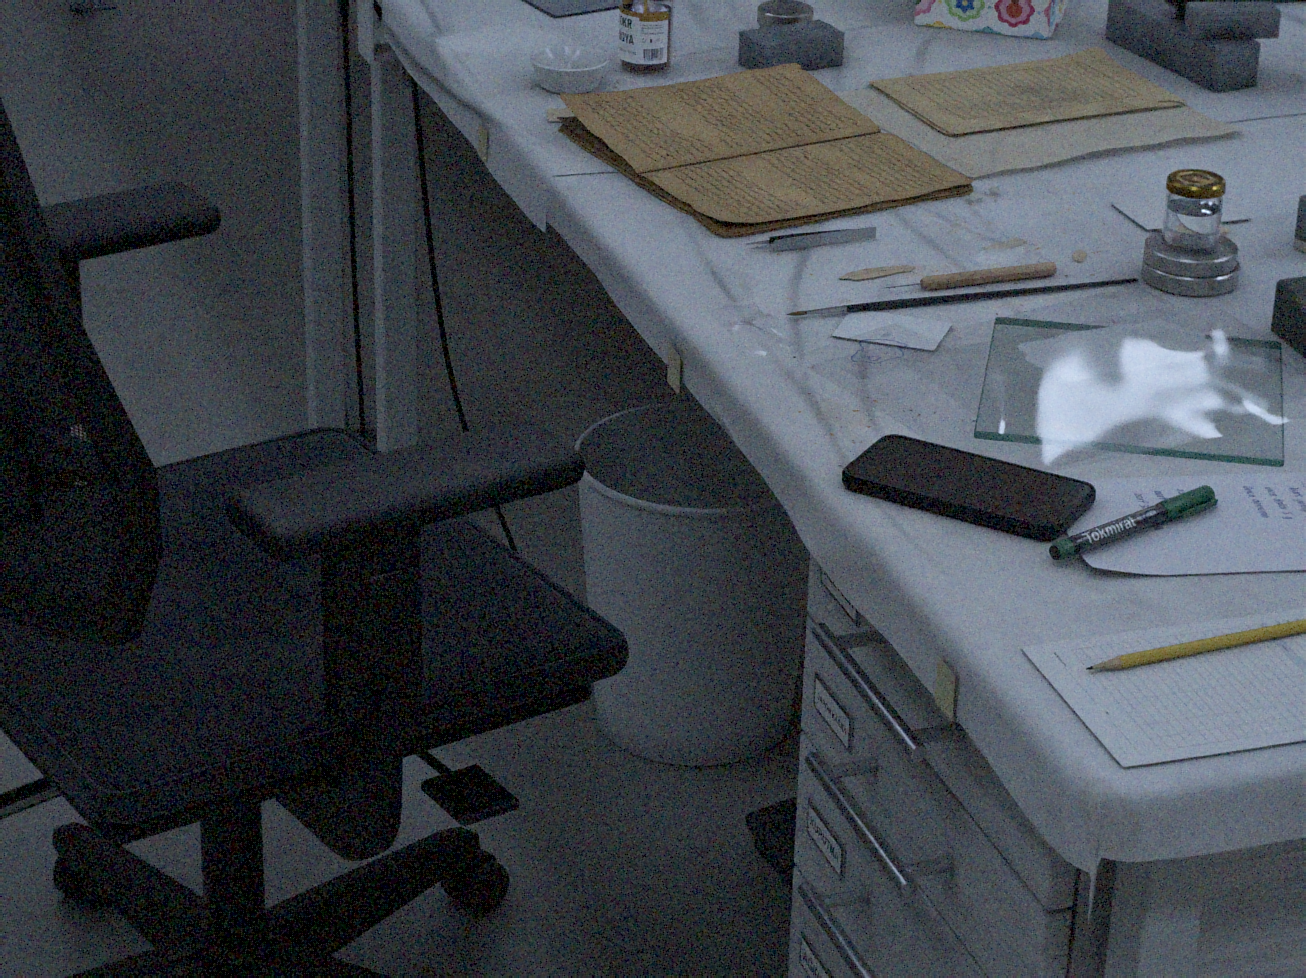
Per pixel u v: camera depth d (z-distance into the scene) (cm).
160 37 518.3
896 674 205.4
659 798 306.0
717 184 244.5
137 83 496.8
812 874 225.9
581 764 311.5
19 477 213.8
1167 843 167.5
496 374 397.3
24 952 279.7
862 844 215.4
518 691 234.3
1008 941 193.0
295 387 392.2
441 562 248.3
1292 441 206.0
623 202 242.9
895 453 200.1
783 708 314.2
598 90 267.0
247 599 243.6
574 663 236.7
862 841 202.9
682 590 300.9
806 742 223.7
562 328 411.3
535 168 250.9
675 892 291.1
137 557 210.8
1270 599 185.6
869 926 216.1
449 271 428.3
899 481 196.4
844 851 218.6
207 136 475.1
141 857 294.2
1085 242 237.6
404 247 345.1
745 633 304.5
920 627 185.0
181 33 520.5
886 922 212.8
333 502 210.0
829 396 210.5
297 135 476.5
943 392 211.7
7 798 231.9
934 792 201.6
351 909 269.4
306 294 369.0
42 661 232.3
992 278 229.1
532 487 216.4
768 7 279.7
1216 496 197.8
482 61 273.4
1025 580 187.1
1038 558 189.8
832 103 260.5
